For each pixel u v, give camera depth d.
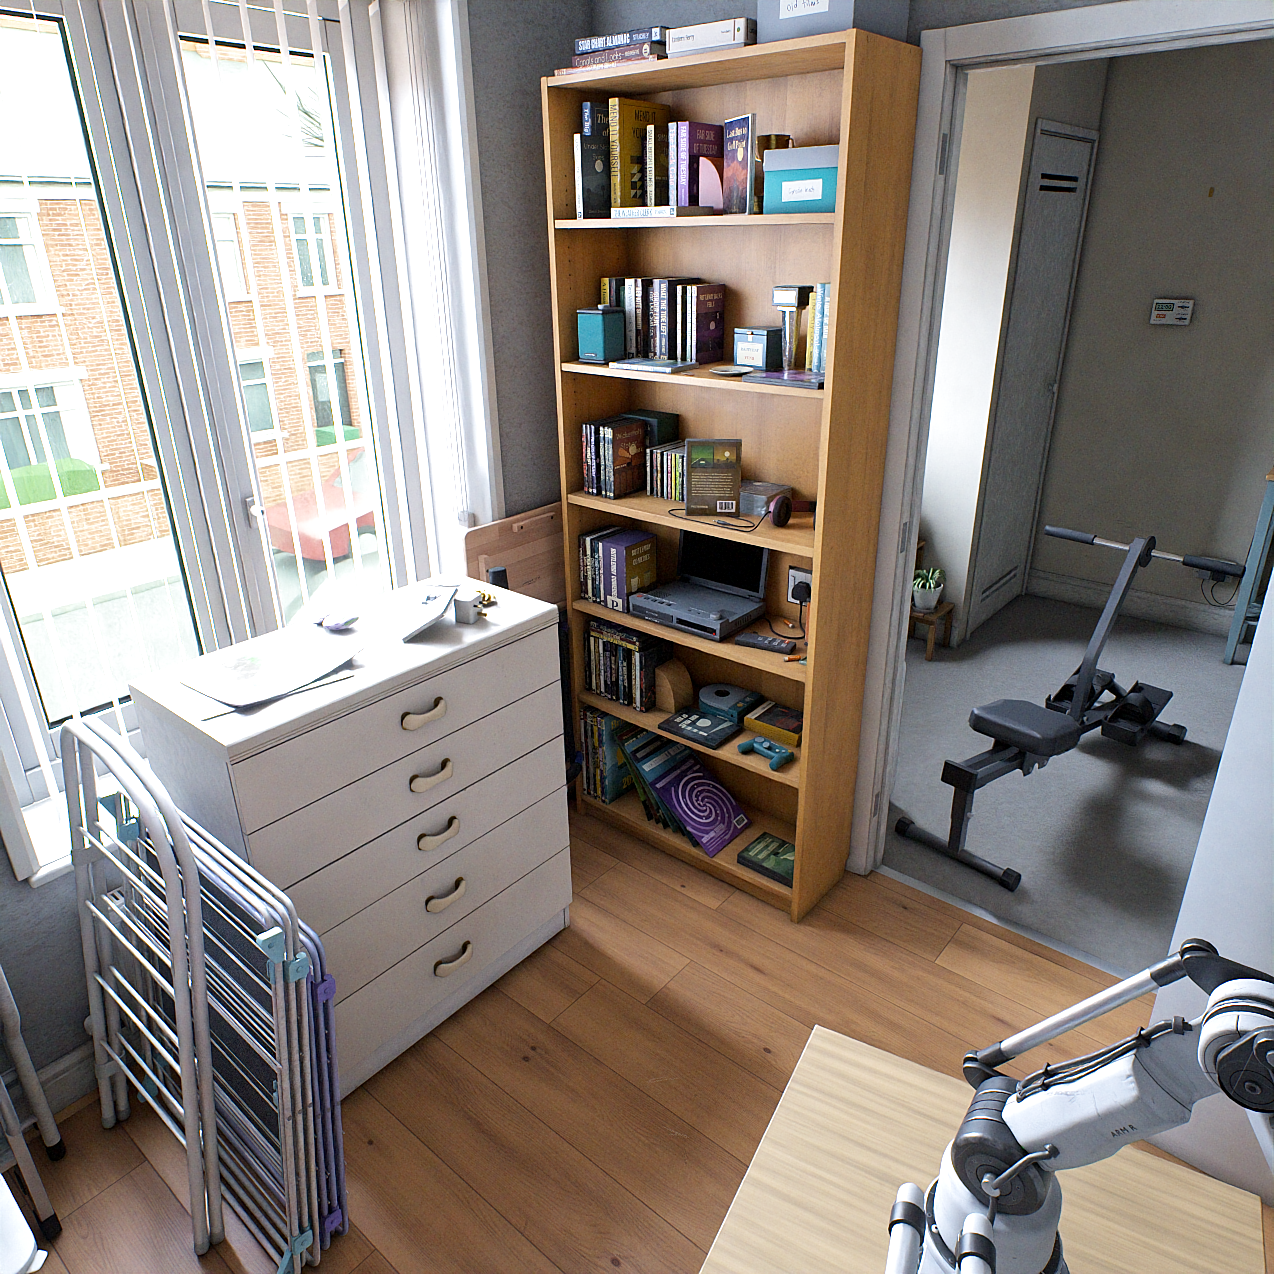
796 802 2.673
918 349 2.052
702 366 2.262
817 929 2.419
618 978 2.270
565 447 2.448
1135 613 4.294
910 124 1.874
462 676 1.890
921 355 2.062
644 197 2.222
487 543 2.448
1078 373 4.148
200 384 1.894
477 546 2.423
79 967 1.907
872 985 2.237
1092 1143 0.714
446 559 2.661
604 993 2.226
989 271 3.466
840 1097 1.085
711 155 2.156
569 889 2.361
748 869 2.524
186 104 1.748
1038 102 3.264
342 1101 1.960
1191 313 3.783
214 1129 1.614
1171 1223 0.943
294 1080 1.484
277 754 1.598
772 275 2.200
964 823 2.608
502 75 2.166
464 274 2.245
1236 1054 0.608
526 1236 1.690
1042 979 2.247
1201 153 3.617
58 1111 1.929
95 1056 1.849
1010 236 3.382
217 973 1.675
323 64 1.928
